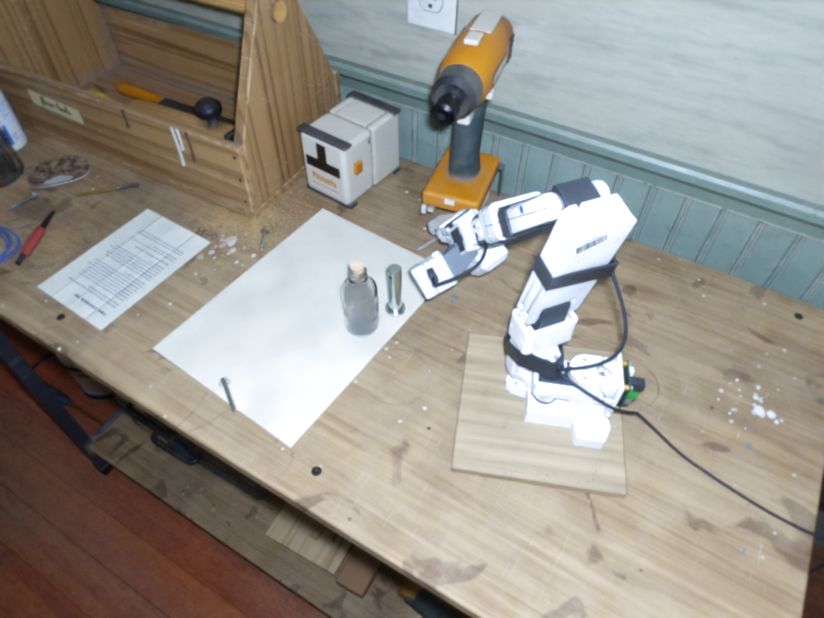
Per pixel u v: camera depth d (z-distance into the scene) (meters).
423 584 0.513
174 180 0.845
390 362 0.657
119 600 1.277
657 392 0.630
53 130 0.922
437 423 0.607
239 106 0.717
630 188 0.771
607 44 0.667
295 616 1.257
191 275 0.745
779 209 0.672
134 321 0.696
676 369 0.649
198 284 0.734
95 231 0.799
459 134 0.695
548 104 0.755
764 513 0.543
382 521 0.541
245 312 0.701
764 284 0.762
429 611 1.089
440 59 0.794
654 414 0.612
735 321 0.693
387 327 0.686
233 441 0.594
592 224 0.410
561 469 0.561
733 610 0.489
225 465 1.160
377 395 0.629
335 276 0.739
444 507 0.549
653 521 0.539
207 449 0.599
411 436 0.597
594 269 0.459
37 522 1.389
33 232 0.780
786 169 0.654
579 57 0.694
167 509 1.411
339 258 0.760
